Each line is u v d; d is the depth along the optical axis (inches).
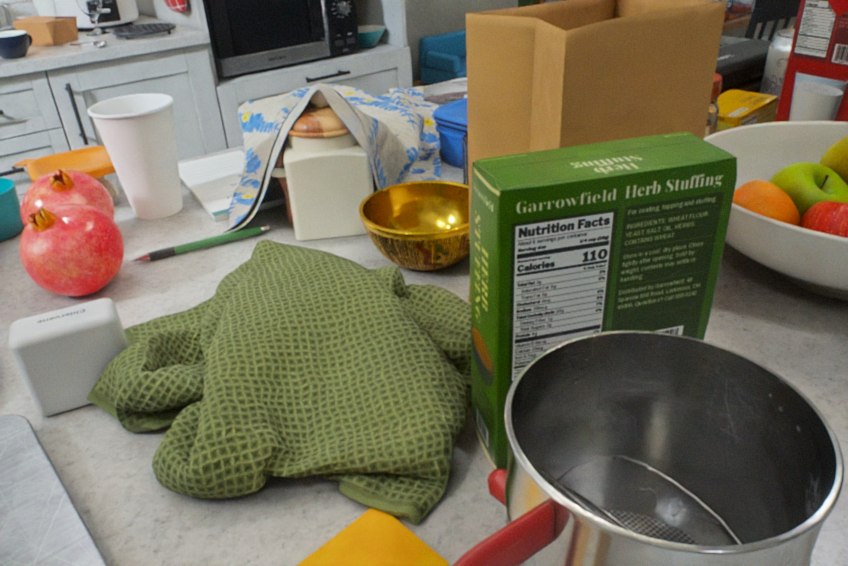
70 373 18.61
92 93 72.99
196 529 15.34
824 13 27.81
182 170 35.55
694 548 7.89
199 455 15.22
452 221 27.16
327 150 26.49
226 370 17.13
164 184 30.22
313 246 27.64
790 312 21.75
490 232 13.39
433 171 34.09
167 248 27.26
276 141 27.57
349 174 26.91
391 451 15.75
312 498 15.97
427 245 23.42
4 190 30.89
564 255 13.60
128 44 72.15
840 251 18.28
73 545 14.26
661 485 13.30
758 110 32.89
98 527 15.53
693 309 15.17
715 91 29.33
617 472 13.46
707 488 12.61
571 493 12.53
